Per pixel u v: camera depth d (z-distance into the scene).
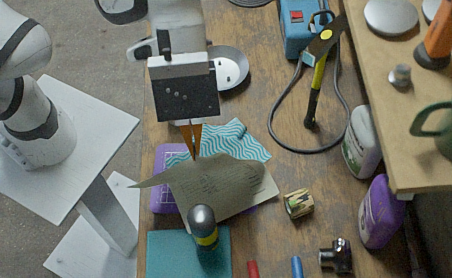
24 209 2.014
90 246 1.901
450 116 0.487
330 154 1.057
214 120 1.120
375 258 0.932
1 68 0.873
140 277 0.937
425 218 0.930
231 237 0.970
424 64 0.589
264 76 1.180
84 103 1.250
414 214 0.986
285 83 1.165
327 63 1.190
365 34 0.627
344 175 1.028
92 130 1.204
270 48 1.226
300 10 1.149
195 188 1.015
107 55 2.439
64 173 1.144
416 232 0.955
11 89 0.973
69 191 1.118
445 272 0.856
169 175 0.874
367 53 0.610
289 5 1.163
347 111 1.104
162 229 0.986
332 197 1.003
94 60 2.426
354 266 0.926
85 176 1.137
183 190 1.019
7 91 0.967
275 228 0.975
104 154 1.166
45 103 1.046
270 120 1.102
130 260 1.863
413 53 0.603
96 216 1.479
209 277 0.926
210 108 0.773
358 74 1.167
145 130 1.115
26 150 1.097
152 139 1.102
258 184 0.997
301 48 1.150
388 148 0.537
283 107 1.128
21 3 2.674
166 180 0.895
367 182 1.017
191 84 0.757
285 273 0.926
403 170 0.522
